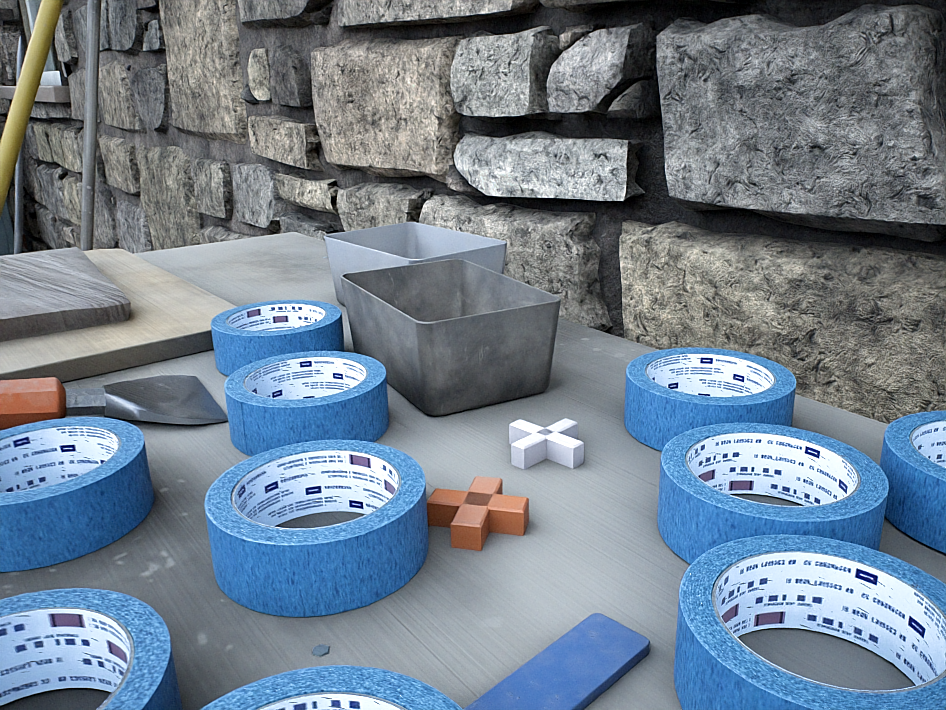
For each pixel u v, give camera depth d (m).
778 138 0.639
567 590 0.364
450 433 0.524
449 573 0.378
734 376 0.544
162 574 0.383
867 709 0.243
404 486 0.383
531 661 0.313
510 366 0.558
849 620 0.323
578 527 0.413
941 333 0.577
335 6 1.206
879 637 0.316
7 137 1.285
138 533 0.418
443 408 0.544
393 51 1.078
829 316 0.642
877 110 0.581
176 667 0.322
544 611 0.350
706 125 0.694
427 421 0.543
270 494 0.415
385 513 0.360
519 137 0.907
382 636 0.337
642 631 0.336
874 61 0.575
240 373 0.534
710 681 0.270
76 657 0.305
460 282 0.692
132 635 0.283
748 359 0.535
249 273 0.964
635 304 0.820
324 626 0.344
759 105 0.646
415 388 0.551
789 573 0.326
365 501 0.427
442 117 1.032
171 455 0.503
